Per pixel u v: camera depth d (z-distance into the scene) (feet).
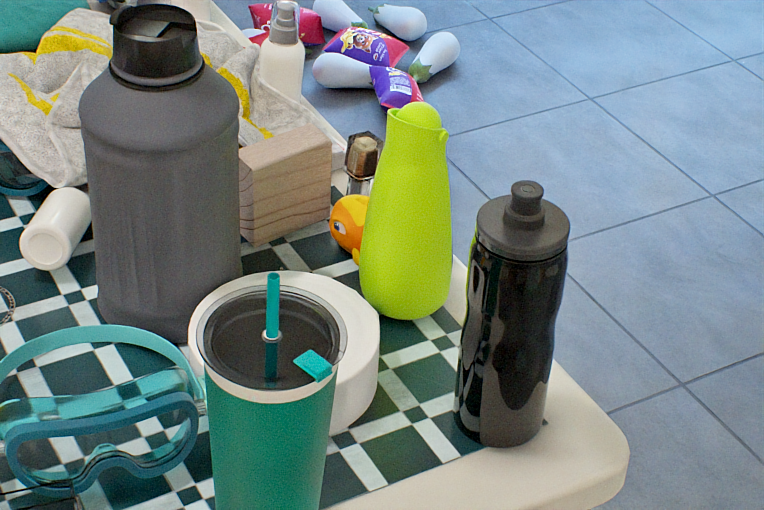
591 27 10.723
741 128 9.599
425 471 3.494
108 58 4.730
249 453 2.922
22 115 4.265
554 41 10.509
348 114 9.514
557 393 3.751
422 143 3.602
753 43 10.630
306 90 9.751
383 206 3.726
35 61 4.671
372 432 3.591
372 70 9.564
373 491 3.431
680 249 8.415
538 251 3.174
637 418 7.192
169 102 3.432
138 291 3.718
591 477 3.511
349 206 4.123
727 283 8.161
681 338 7.732
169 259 3.645
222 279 3.788
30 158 4.213
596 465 3.538
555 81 10.014
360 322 3.671
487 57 10.258
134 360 3.774
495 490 3.452
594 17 10.863
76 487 3.293
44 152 4.237
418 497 3.421
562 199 8.794
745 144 9.431
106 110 3.455
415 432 3.598
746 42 10.638
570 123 9.550
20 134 4.226
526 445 3.585
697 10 11.044
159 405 3.306
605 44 10.507
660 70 10.217
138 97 3.427
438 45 9.911
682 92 9.967
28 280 4.033
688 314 7.908
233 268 3.827
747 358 7.623
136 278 3.692
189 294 3.735
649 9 11.020
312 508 3.142
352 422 3.611
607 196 8.845
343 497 3.403
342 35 9.918
